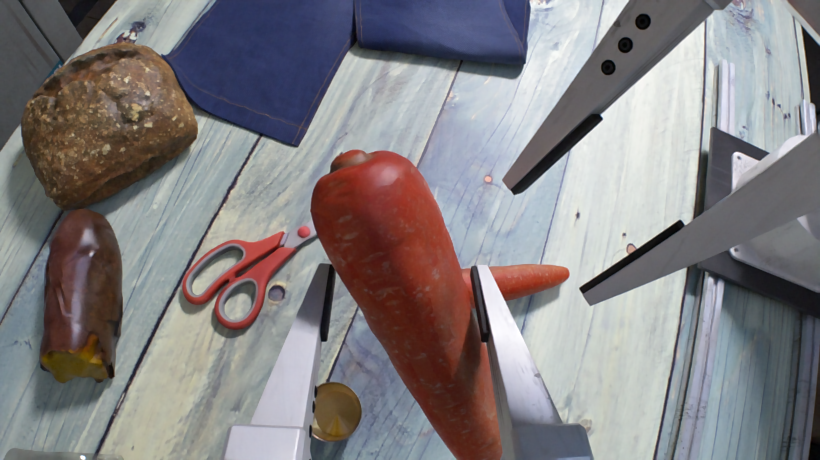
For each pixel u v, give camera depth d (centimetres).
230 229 45.0
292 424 11.9
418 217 14.4
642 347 43.8
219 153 47.9
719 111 53.1
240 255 44.2
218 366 40.5
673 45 10.6
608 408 41.6
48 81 40.5
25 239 42.9
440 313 15.3
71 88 38.9
